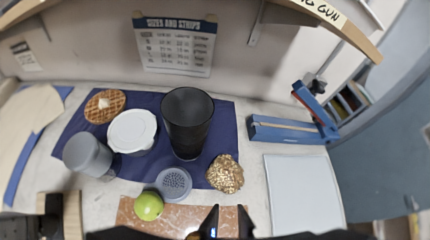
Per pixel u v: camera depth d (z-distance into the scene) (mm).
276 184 335
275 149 425
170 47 380
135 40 349
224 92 551
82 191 232
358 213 670
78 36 291
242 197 314
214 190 315
